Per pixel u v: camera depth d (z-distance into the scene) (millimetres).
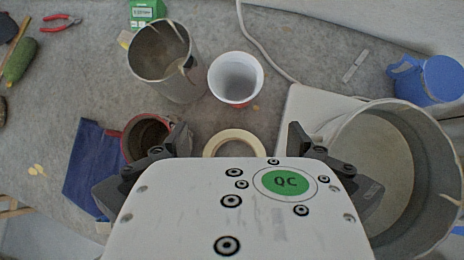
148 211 77
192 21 448
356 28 408
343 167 124
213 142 388
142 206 80
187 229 68
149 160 139
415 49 389
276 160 109
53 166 452
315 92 347
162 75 432
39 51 494
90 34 476
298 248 59
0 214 1073
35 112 474
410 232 233
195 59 286
